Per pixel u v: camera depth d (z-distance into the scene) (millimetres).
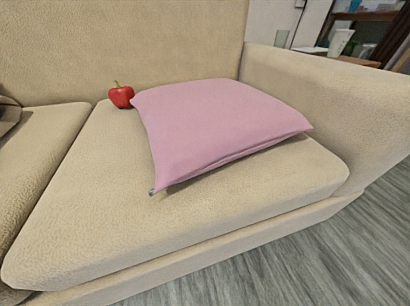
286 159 330
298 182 291
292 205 320
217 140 259
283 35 880
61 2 420
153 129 285
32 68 490
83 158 332
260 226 360
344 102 330
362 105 301
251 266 530
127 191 268
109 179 288
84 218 231
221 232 295
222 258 449
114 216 234
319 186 304
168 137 261
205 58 625
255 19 784
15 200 262
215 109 304
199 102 323
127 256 231
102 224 225
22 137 391
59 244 207
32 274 193
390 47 1242
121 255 225
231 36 601
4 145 366
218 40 596
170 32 535
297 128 330
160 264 306
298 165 316
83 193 265
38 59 481
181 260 320
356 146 325
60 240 209
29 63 480
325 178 304
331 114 361
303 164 319
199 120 281
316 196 331
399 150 288
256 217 299
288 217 378
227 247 369
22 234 218
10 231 236
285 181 289
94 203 250
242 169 308
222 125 278
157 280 379
